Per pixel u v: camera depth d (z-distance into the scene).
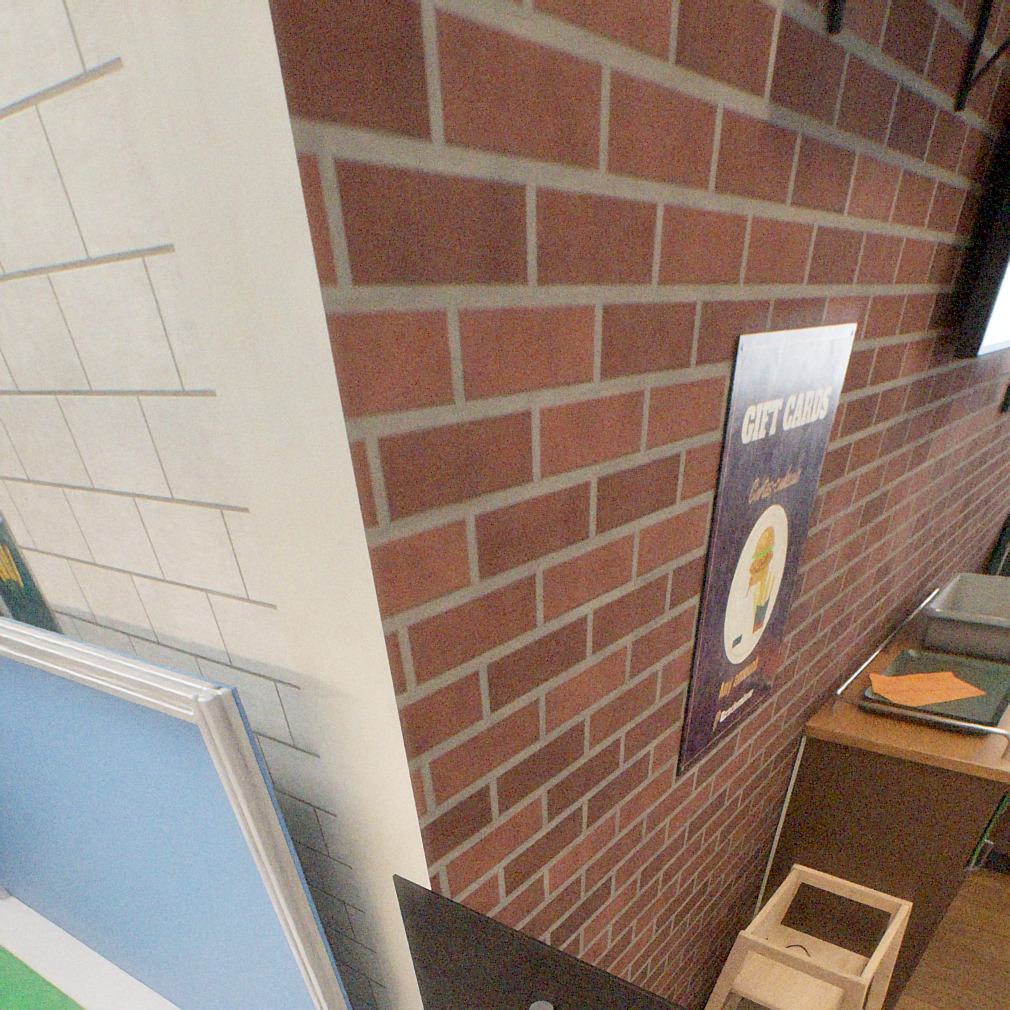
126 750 0.809
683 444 0.824
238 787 0.642
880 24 0.794
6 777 1.175
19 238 0.551
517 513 0.643
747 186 0.720
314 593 0.594
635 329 0.671
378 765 0.693
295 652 0.662
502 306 0.535
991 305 1.332
